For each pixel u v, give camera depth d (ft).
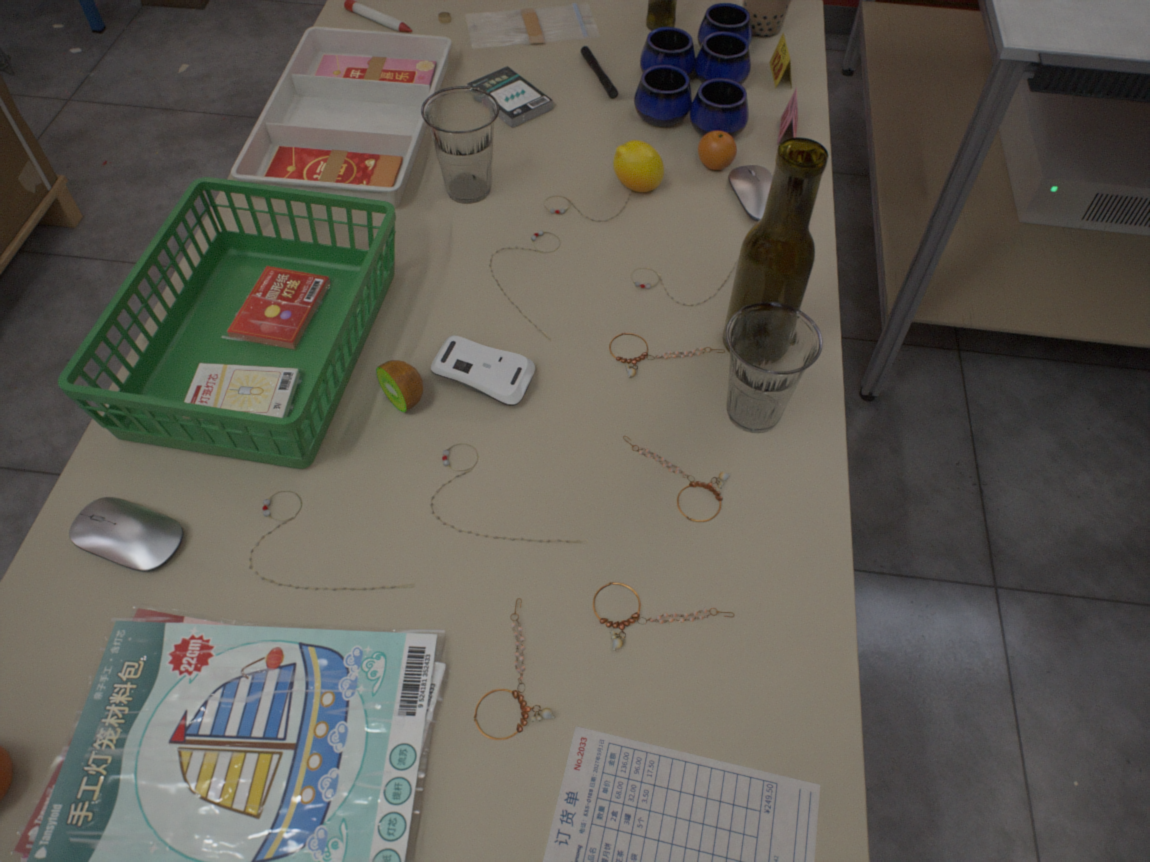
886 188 6.706
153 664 2.592
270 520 2.943
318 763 2.439
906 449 6.237
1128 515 5.957
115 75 8.642
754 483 3.065
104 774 2.411
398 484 3.034
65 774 2.409
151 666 2.588
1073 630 5.468
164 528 2.854
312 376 2.879
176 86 8.557
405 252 3.695
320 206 3.850
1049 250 6.343
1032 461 6.198
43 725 2.540
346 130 3.972
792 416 3.237
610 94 4.291
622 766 2.504
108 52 8.866
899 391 6.539
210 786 2.398
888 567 5.695
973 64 7.696
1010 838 4.764
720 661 2.691
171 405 2.800
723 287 3.613
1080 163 6.294
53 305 6.871
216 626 2.664
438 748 2.524
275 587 2.803
